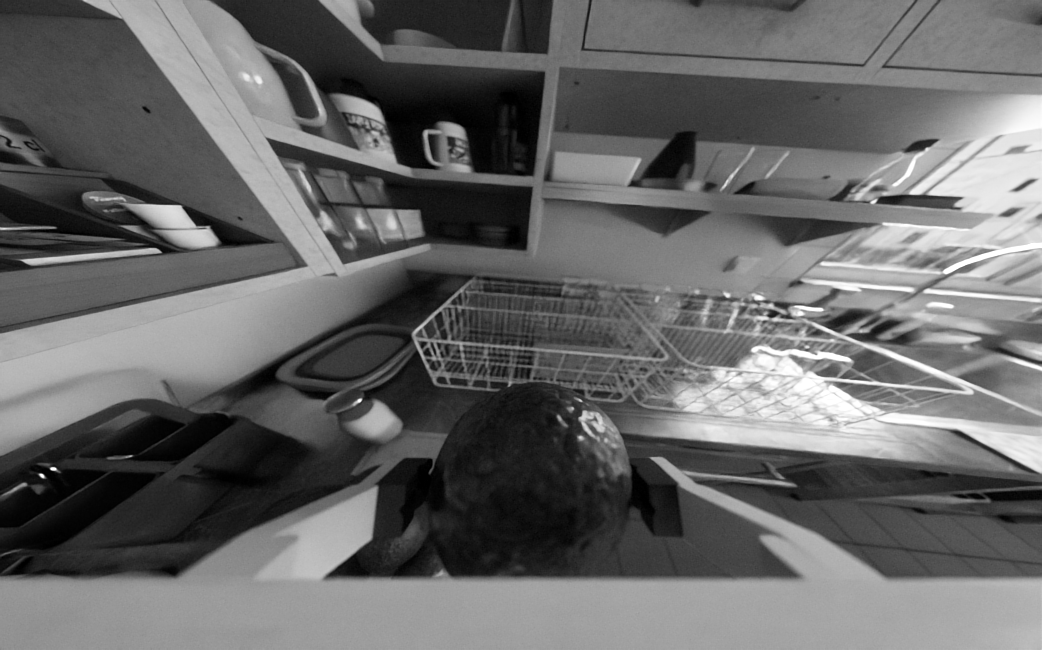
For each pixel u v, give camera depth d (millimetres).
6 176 160
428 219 724
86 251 146
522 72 314
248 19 255
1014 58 269
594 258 786
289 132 217
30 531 195
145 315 152
